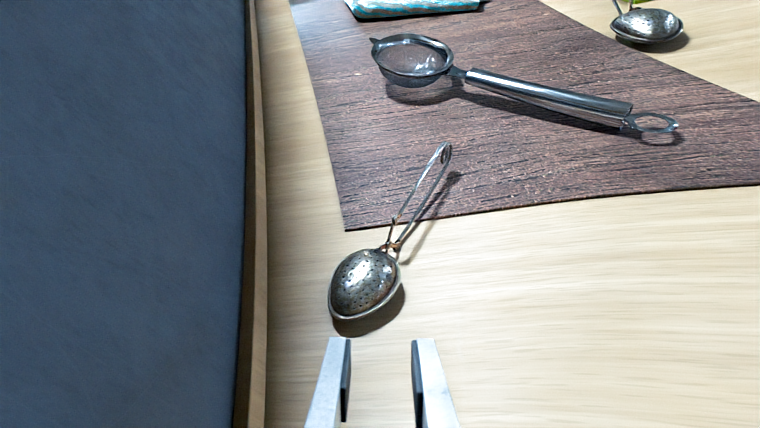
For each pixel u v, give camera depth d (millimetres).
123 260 217
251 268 272
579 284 191
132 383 181
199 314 231
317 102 415
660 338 163
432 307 219
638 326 169
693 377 150
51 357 165
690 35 290
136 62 336
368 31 489
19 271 178
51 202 208
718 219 189
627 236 199
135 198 249
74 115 254
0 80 231
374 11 495
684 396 147
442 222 258
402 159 313
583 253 202
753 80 242
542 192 238
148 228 242
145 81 328
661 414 146
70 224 209
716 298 166
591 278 191
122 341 190
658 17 289
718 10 300
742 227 183
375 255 237
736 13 291
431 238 253
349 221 289
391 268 230
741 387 144
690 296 170
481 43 385
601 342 170
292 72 483
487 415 168
